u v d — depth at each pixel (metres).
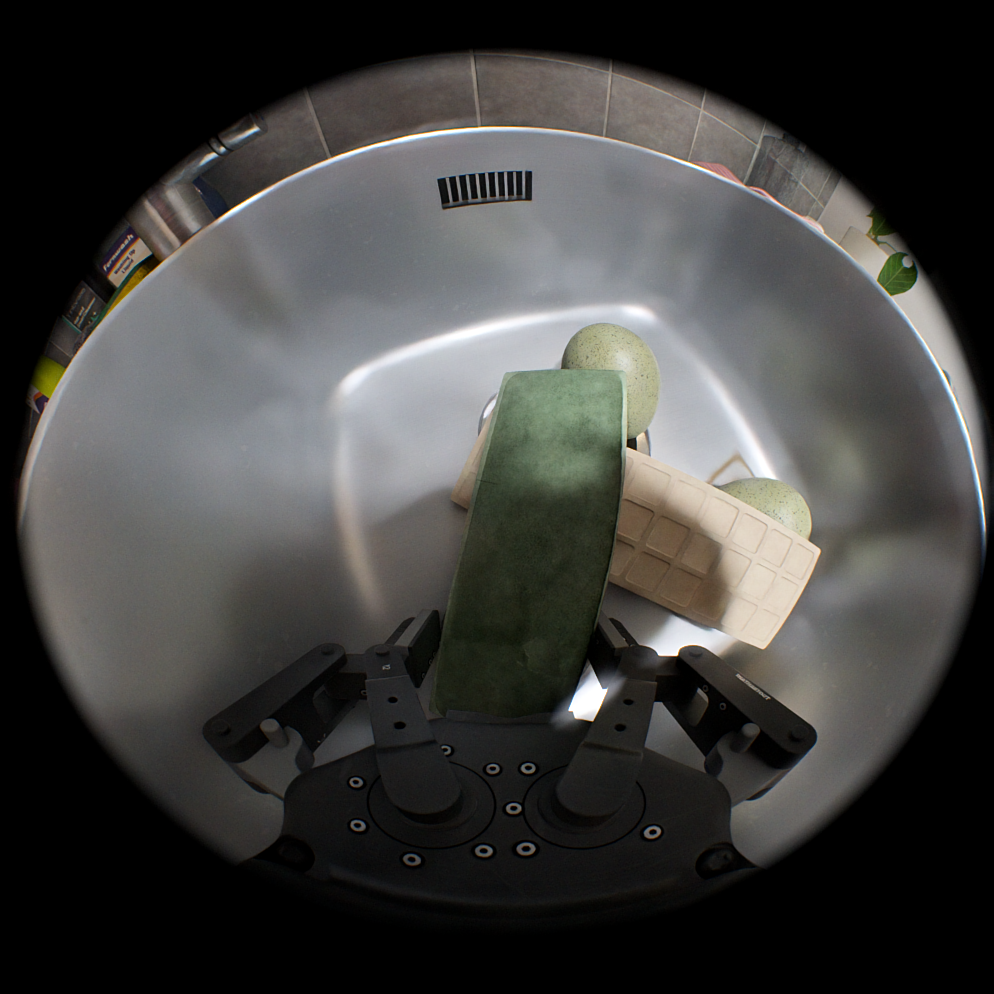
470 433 0.167
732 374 0.155
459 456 0.163
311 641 0.089
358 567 0.141
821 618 0.079
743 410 0.157
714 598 0.097
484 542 0.115
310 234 0.069
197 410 0.061
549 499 0.110
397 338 0.174
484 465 0.125
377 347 0.174
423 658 0.089
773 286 0.076
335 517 0.146
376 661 0.067
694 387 0.172
